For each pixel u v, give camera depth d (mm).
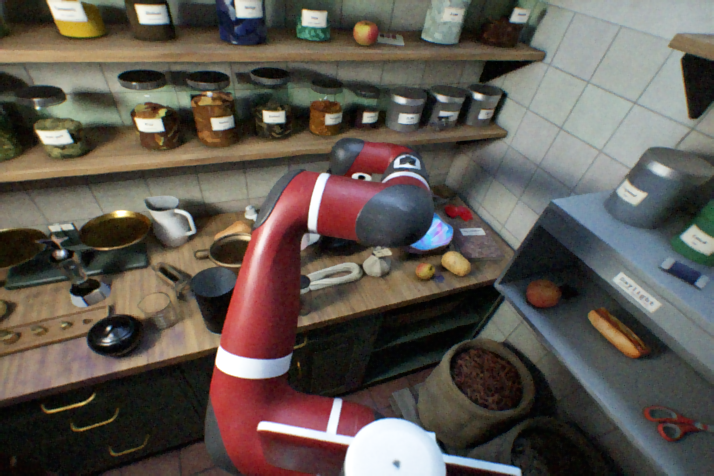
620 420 793
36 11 807
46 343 912
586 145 1053
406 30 1122
